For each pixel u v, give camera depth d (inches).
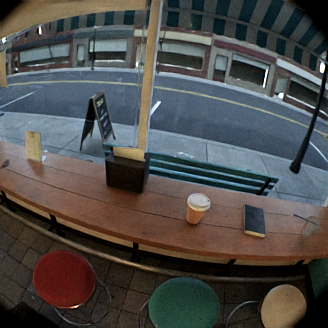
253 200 37.54
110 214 31.04
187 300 28.08
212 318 24.71
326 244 25.75
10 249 51.08
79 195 33.68
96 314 41.05
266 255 25.58
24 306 27.42
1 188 31.68
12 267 45.31
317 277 42.64
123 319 41.27
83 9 28.38
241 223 31.83
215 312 25.79
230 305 46.34
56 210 29.61
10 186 31.87
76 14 28.85
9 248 51.25
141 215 31.77
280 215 33.81
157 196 36.21
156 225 30.28
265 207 35.81
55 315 36.79
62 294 25.33
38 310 36.06
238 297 48.73
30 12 28.38
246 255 25.97
